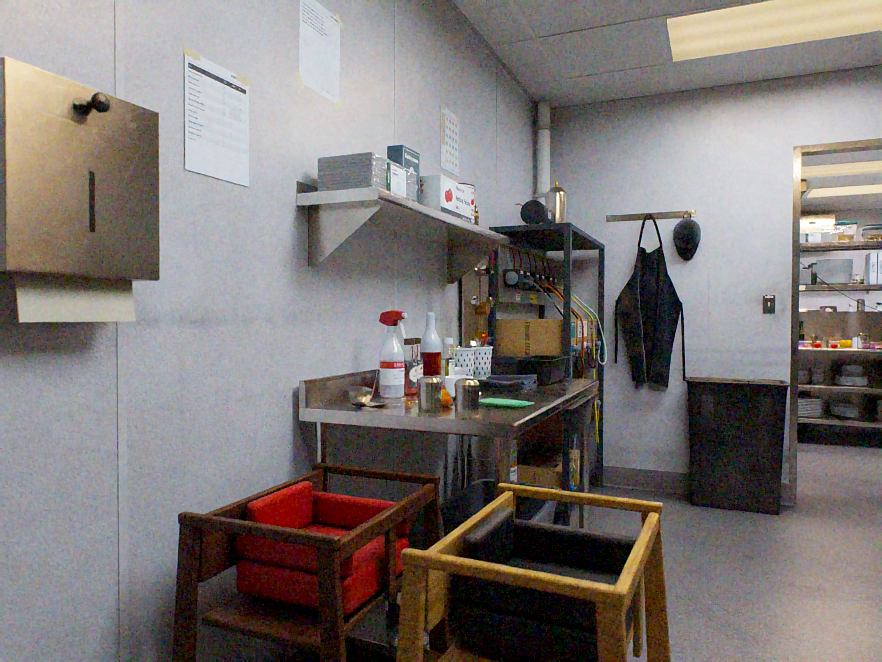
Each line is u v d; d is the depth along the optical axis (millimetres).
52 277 1102
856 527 3390
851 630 2274
